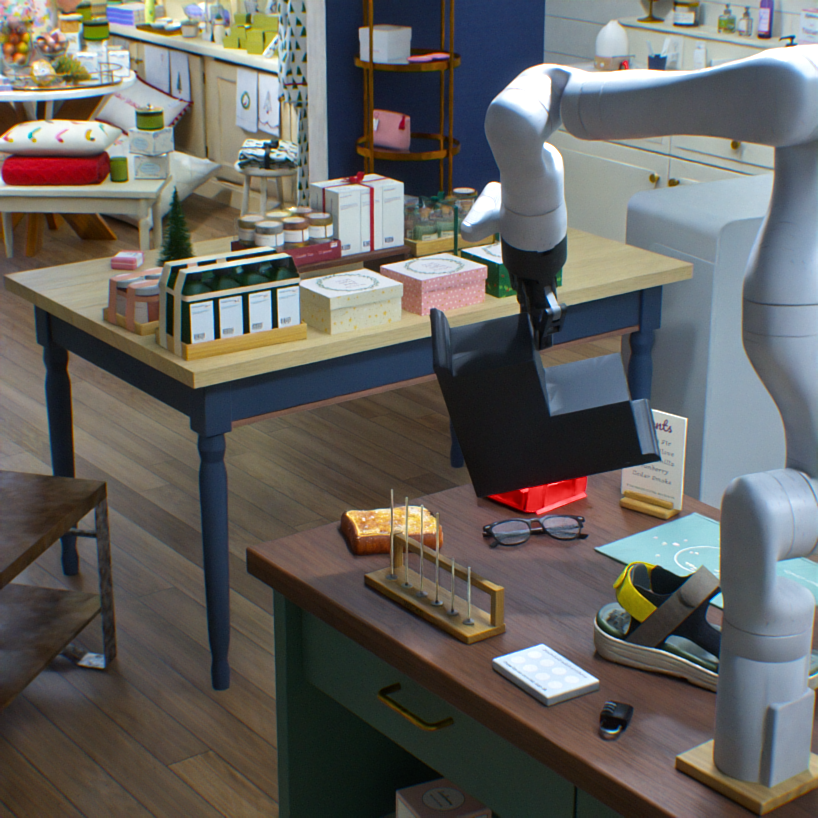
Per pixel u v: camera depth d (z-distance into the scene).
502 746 2.132
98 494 3.871
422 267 4.000
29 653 3.739
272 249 3.778
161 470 5.145
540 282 2.023
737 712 1.827
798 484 1.760
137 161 7.101
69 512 3.741
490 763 2.160
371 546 2.406
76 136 6.992
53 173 6.986
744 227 4.401
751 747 1.831
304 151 6.880
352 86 6.637
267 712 3.831
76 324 3.967
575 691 2.039
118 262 4.281
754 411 4.608
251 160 7.219
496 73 7.032
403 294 3.970
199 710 3.838
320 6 6.488
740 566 1.777
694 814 1.815
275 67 7.598
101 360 4.042
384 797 2.662
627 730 1.973
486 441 2.151
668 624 2.072
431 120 6.903
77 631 3.840
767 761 1.829
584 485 2.611
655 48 6.476
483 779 2.180
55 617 3.898
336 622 2.277
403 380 3.987
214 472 3.736
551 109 1.863
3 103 7.451
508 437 2.147
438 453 5.279
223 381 3.616
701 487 4.595
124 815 3.454
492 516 2.535
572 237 4.598
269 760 3.646
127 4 8.833
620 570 2.366
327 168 6.669
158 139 7.079
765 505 1.738
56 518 3.711
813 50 1.666
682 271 4.339
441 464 5.196
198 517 4.824
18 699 3.881
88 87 7.182
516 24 7.023
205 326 3.640
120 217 7.859
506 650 2.151
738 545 1.772
